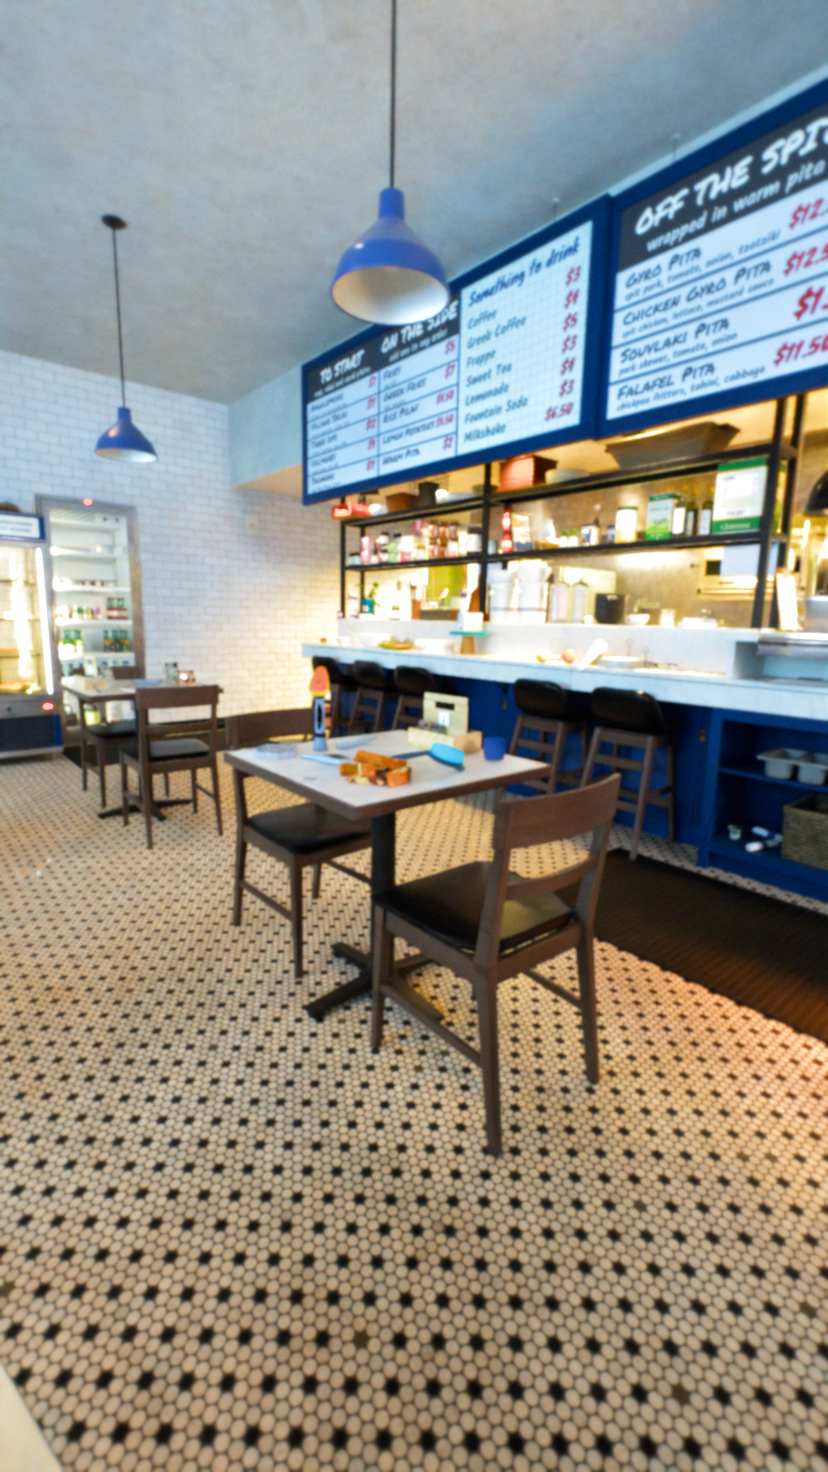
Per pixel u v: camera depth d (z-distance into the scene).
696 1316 1.060
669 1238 1.193
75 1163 1.327
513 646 4.215
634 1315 1.059
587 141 2.561
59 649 5.285
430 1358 0.991
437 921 1.476
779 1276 1.128
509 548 4.237
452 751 1.717
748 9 1.998
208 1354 0.990
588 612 6.578
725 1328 1.043
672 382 2.628
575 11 2.017
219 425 5.885
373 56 2.195
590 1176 1.323
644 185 2.624
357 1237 1.182
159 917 2.406
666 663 3.144
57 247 3.392
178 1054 1.661
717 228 2.436
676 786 3.344
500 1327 1.037
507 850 1.260
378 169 2.748
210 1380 0.957
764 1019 1.864
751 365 2.393
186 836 3.285
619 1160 1.364
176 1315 1.044
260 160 2.709
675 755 3.275
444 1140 1.406
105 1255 1.139
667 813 3.404
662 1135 1.433
